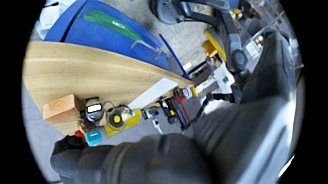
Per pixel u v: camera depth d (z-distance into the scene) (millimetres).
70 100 74
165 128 1020
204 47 2121
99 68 88
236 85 400
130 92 220
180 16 728
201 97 4446
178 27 1185
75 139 55
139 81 193
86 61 66
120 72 125
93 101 123
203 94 4378
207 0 330
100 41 128
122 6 520
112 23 344
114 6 470
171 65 2022
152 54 349
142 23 851
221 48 1408
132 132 633
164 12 617
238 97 414
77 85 79
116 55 115
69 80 61
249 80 55
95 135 224
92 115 111
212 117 53
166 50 1667
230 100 621
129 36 496
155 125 893
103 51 93
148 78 205
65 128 131
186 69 3563
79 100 105
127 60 134
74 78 66
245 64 307
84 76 78
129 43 229
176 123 1307
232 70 450
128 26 584
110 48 148
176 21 777
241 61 319
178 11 623
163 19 696
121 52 176
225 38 417
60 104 59
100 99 155
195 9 896
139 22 816
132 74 151
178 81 404
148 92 307
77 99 99
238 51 322
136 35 538
